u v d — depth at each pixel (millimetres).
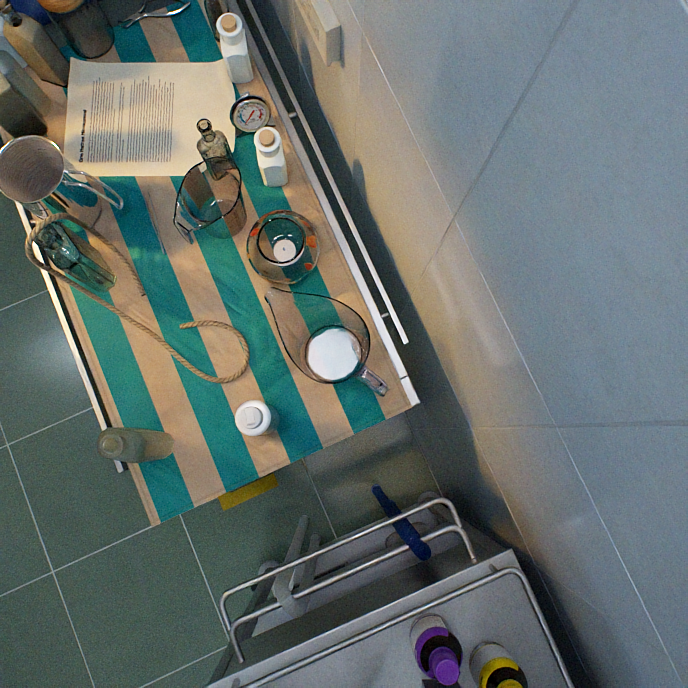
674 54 278
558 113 388
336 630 880
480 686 799
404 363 1431
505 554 899
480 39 444
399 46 605
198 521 1769
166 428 958
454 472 1397
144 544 1757
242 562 1753
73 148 1027
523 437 759
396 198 865
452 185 626
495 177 518
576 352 510
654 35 285
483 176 541
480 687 799
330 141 1159
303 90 1206
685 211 314
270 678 823
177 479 947
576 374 528
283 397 968
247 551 1758
